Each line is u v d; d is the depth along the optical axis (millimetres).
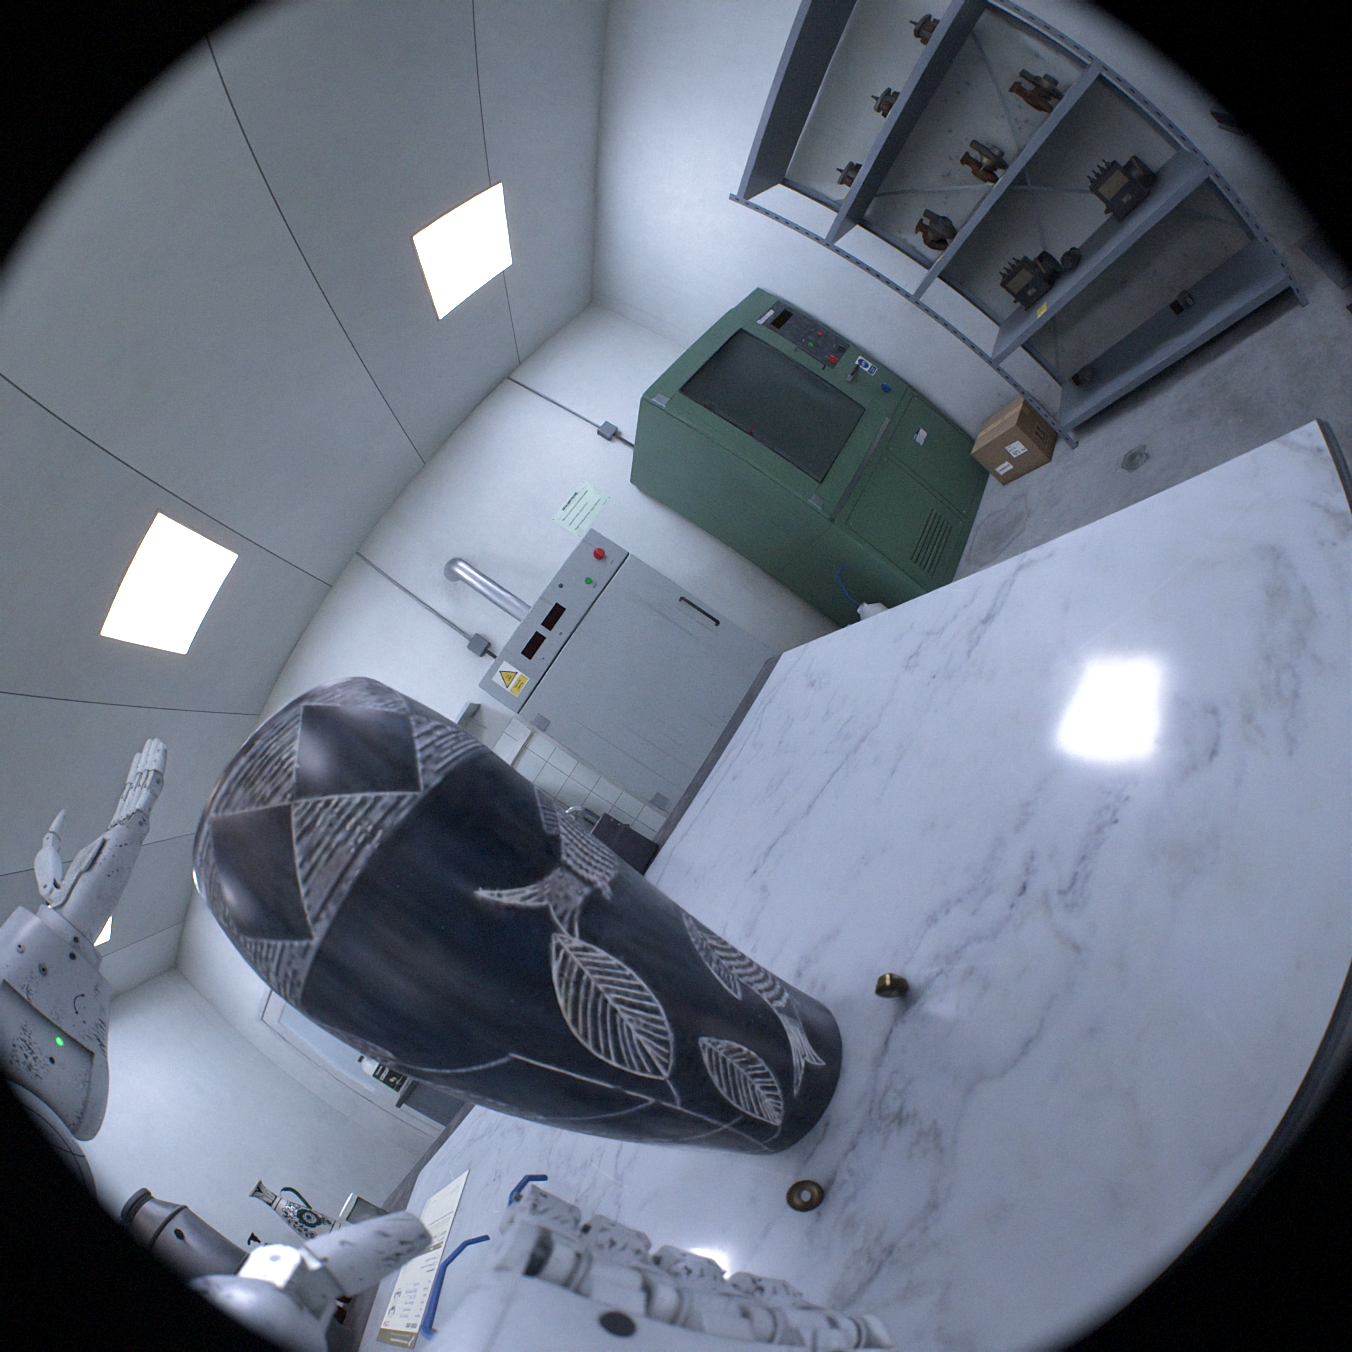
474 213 1468
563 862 143
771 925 273
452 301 1851
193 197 379
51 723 742
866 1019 155
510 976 109
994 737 196
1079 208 787
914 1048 124
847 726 358
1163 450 928
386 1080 1606
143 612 1151
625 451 2876
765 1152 127
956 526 2154
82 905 96
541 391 2848
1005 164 763
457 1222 245
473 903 114
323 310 1237
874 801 262
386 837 111
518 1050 103
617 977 125
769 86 989
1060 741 153
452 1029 98
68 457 522
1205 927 57
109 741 1122
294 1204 294
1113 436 1232
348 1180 1406
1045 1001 93
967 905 152
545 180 1614
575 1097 106
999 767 181
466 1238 207
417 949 101
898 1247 57
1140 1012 61
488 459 2742
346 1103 2003
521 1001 107
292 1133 1466
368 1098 2055
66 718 829
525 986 110
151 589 1154
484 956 108
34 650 603
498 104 970
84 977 73
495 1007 104
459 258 1645
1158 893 79
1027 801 154
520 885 126
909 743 264
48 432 396
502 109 1011
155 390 754
